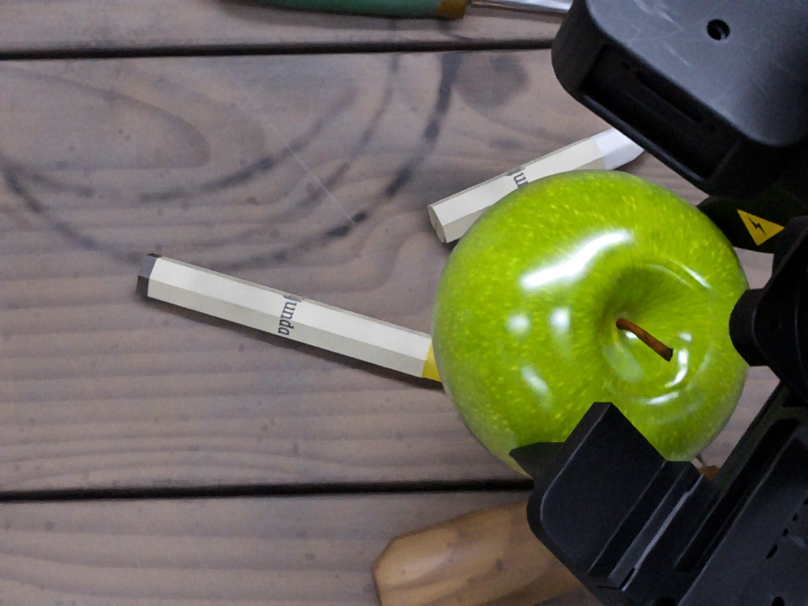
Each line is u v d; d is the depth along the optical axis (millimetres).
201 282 591
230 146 621
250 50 637
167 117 625
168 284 591
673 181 617
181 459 583
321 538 574
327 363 595
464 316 463
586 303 453
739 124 332
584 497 384
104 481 581
